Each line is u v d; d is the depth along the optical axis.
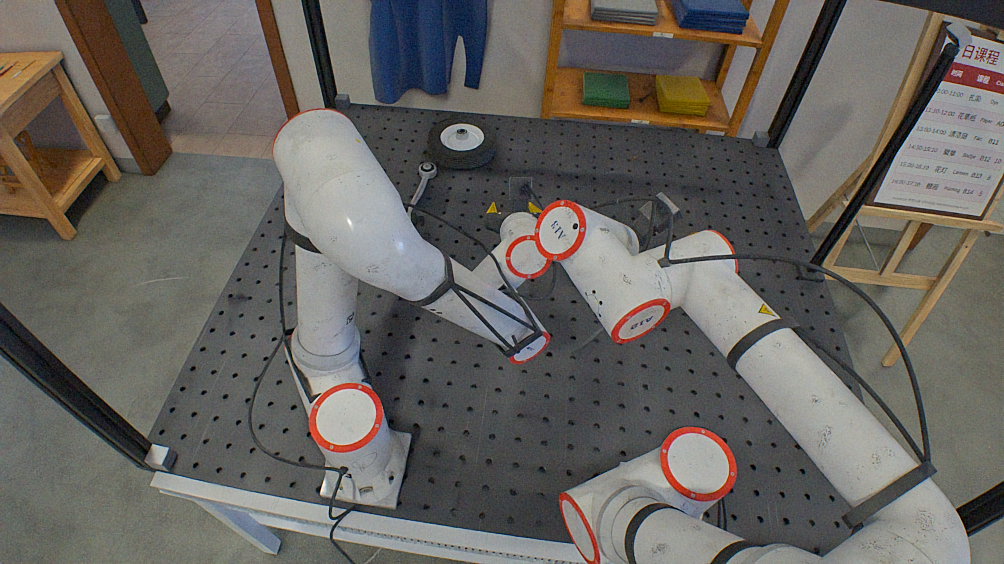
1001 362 2.045
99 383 2.018
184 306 2.268
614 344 1.187
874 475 0.453
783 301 1.261
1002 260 2.432
